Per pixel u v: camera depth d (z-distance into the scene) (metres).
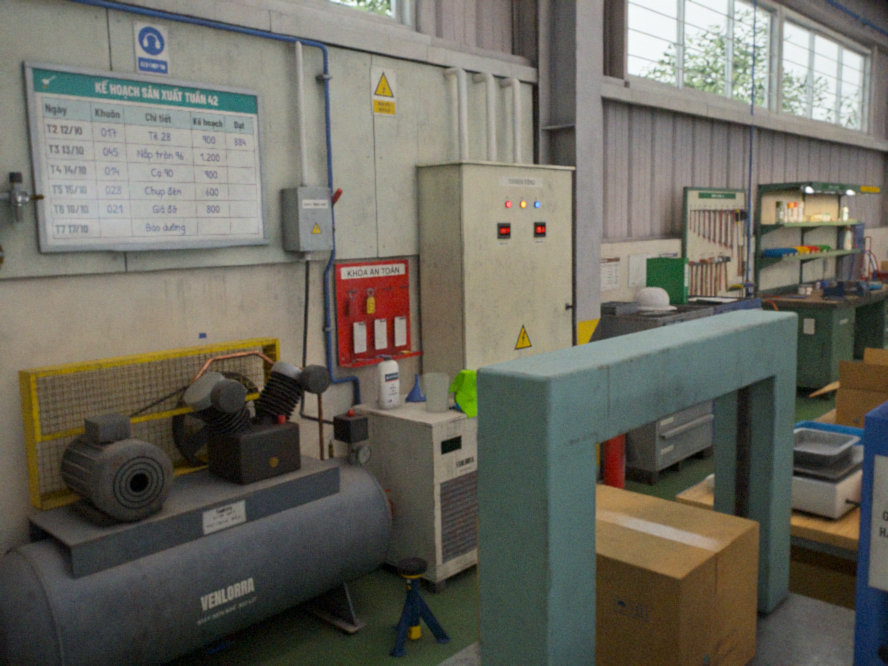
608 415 1.056
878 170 10.145
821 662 1.380
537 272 4.163
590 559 1.049
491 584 1.052
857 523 1.849
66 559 2.346
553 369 0.998
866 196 9.851
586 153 4.433
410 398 3.689
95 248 2.750
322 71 3.426
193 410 2.948
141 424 2.975
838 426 2.529
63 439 2.769
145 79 2.835
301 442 3.528
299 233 3.255
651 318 4.559
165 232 2.939
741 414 1.538
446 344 3.877
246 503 2.715
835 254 7.870
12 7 2.525
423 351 3.891
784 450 1.547
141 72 2.841
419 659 2.854
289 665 2.834
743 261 6.688
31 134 2.573
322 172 3.466
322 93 3.435
